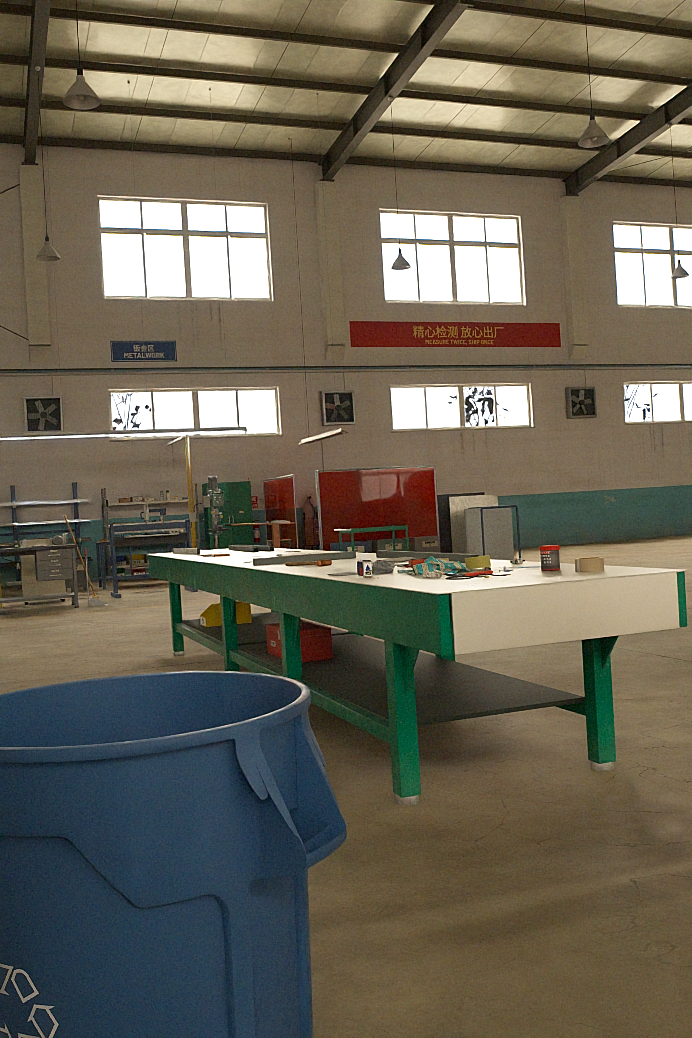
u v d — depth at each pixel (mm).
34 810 1343
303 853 1409
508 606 3209
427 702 4026
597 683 3855
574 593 3293
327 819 1532
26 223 18735
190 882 1377
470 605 3163
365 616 3758
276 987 1503
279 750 1499
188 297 20120
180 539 15184
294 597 4629
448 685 4377
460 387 22156
